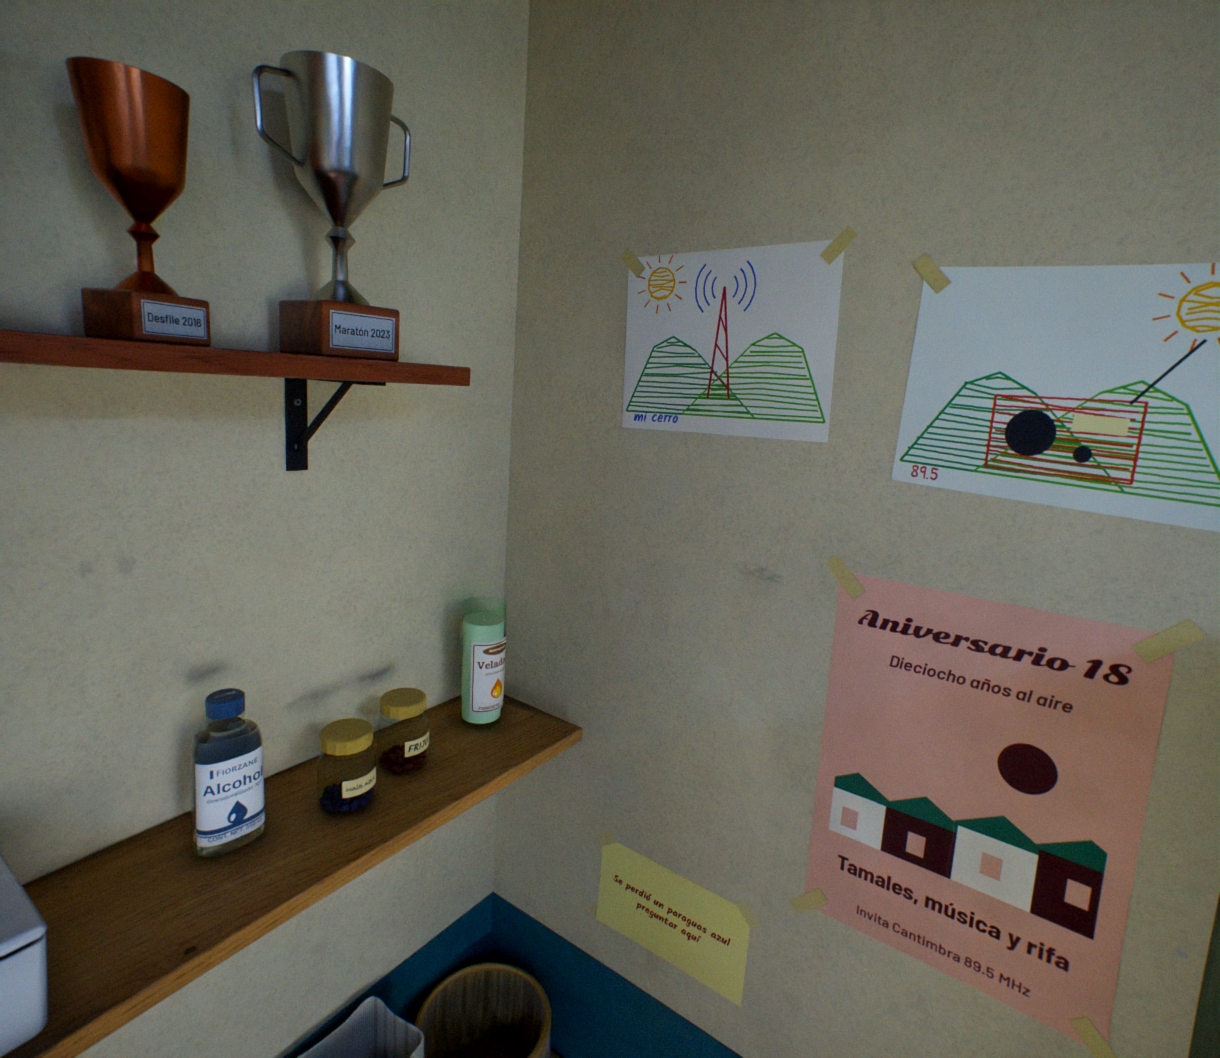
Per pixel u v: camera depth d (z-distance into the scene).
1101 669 0.647
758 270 0.794
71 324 0.588
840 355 0.753
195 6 0.627
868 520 0.755
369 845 0.699
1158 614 0.619
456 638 1.017
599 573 0.975
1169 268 0.589
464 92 0.875
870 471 0.748
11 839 0.616
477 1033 1.128
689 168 0.830
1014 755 0.697
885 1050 0.811
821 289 0.756
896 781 0.767
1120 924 0.663
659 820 0.962
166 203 0.545
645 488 0.916
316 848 0.690
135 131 0.510
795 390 0.785
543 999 1.064
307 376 0.588
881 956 0.800
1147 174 0.592
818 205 0.748
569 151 0.927
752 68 0.773
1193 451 0.593
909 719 0.752
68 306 0.585
